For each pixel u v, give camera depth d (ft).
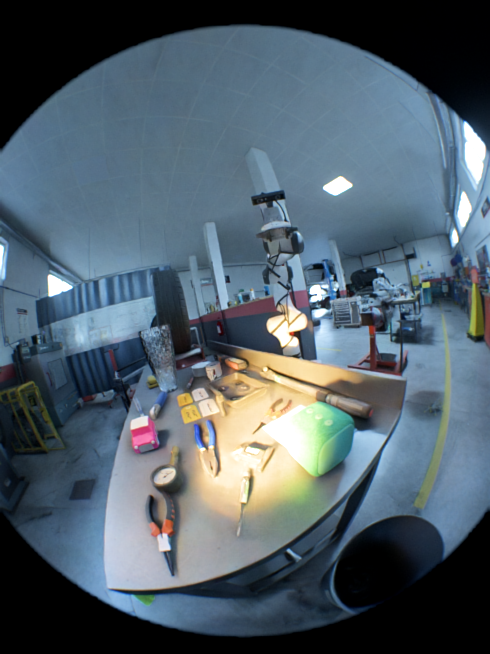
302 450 0.717
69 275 12.162
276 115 4.005
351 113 2.901
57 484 1.807
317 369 1.675
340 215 15.788
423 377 4.447
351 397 1.325
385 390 1.023
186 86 1.824
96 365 9.368
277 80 1.859
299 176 9.266
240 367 2.787
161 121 3.331
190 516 0.539
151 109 2.463
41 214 4.068
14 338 4.079
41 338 6.255
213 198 10.991
